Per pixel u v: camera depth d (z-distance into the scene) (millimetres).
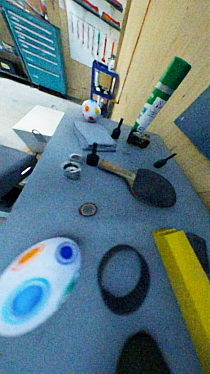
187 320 114
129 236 154
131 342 94
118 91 1544
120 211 173
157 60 584
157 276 135
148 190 210
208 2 328
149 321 108
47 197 147
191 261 132
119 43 1669
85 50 1722
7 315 51
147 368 77
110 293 111
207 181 278
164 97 252
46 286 61
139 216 180
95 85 1801
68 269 74
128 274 126
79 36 1582
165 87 234
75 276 80
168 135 437
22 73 1991
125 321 102
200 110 305
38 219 128
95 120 309
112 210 169
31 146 897
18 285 58
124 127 388
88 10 1379
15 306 53
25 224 121
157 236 158
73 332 89
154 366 78
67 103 2133
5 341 77
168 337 106
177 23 457
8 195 561
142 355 84
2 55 1758
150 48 683
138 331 102
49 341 82
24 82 2033
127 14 1424
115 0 1319
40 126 808
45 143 864
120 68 1580
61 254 80
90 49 1713
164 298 124
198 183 299
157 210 202
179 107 396
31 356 77
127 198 194
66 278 70
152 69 628
